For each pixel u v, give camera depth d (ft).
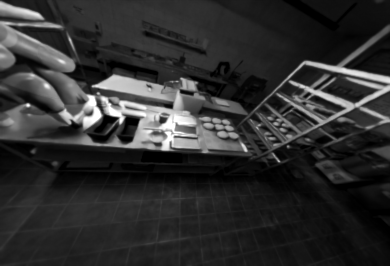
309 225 4.990
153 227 3.554
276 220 4.763
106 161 3.261
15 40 1.784
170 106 5.370
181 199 4.381
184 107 4.510
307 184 6.935
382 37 2.874
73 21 8.230
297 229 4.717
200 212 4.221
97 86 3.955
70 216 3.251
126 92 4.189
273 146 3.607
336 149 8.152
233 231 4.051
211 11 8.322
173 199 4.305
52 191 3.549
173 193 4.466
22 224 2.917
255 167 5.186
